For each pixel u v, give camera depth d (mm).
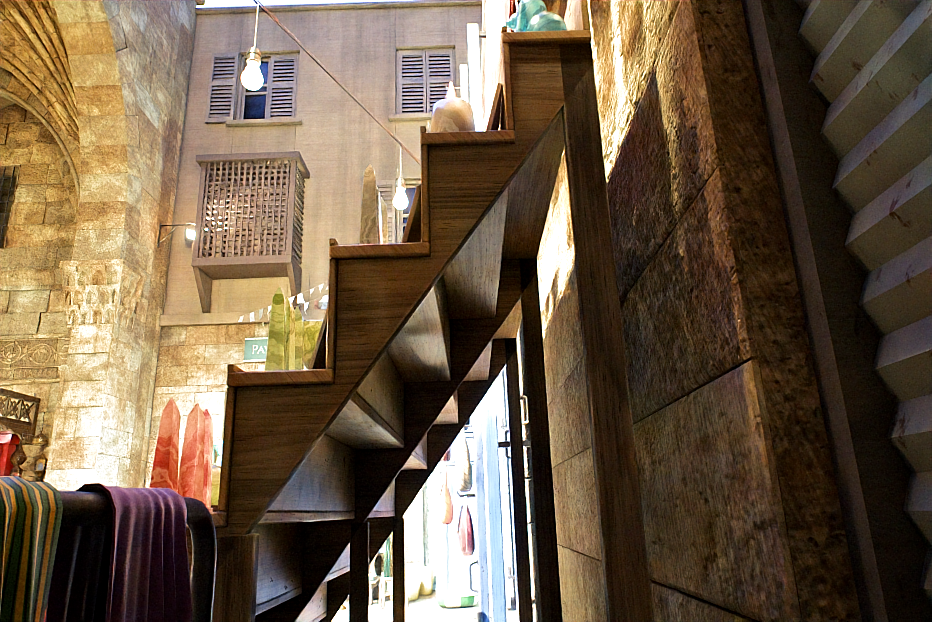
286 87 10634
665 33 1083
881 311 733
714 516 930
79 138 8798
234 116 10405
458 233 991
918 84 674
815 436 770
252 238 9149
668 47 1057
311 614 2381
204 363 9177
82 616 487
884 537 689
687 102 981
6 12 8391
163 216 9529
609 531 863
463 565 6078
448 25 10922
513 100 1060
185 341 9273
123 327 8305
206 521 659
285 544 1609
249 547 857
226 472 879
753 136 891
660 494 1196
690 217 985
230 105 10462
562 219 2260
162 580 532
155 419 8940
